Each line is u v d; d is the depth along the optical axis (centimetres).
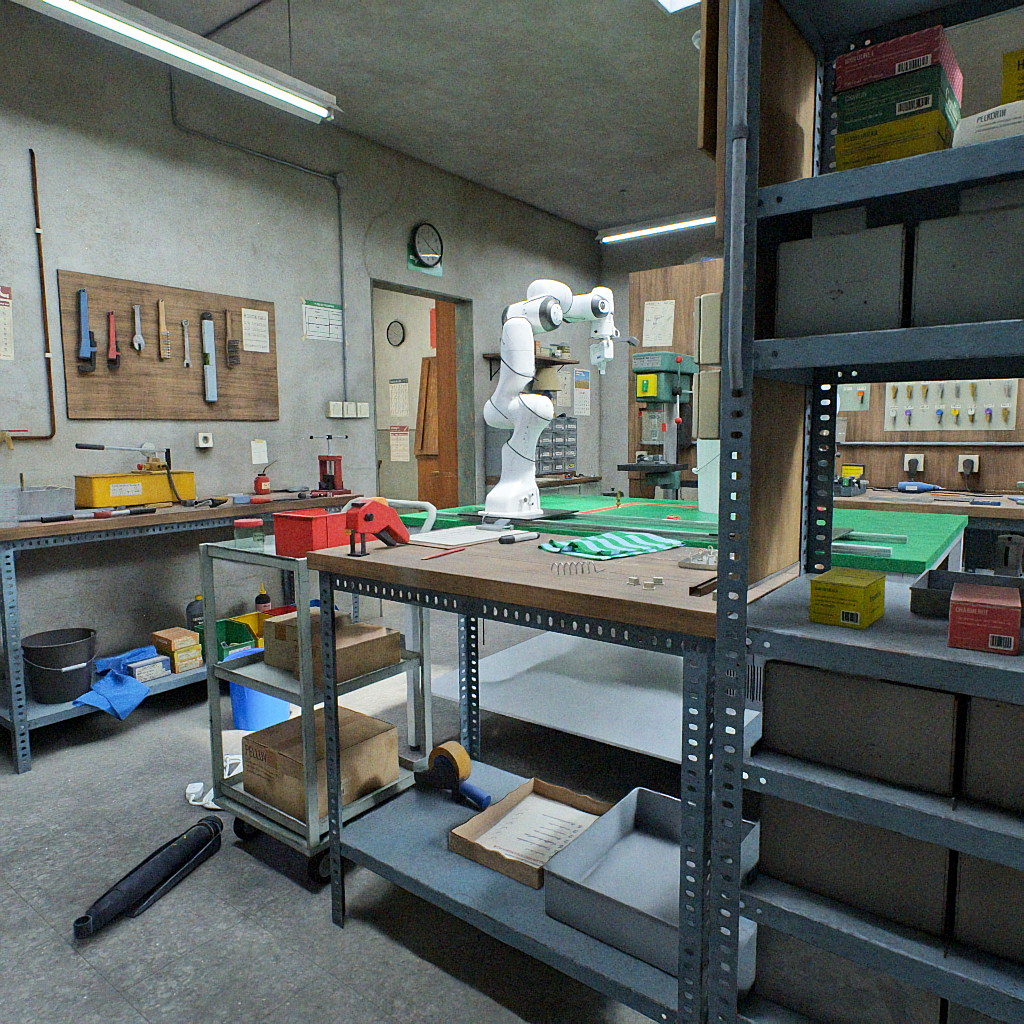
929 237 79.5
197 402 354.6
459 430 530.1
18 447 296.8
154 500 317.5
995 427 294.3
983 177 71.6
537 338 578.0
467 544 171.6
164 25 243.0
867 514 250.0
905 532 206.4
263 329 381.0
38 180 297.1
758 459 102.2
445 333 540.0
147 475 314.4
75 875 193.8
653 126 416.5
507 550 165.2
